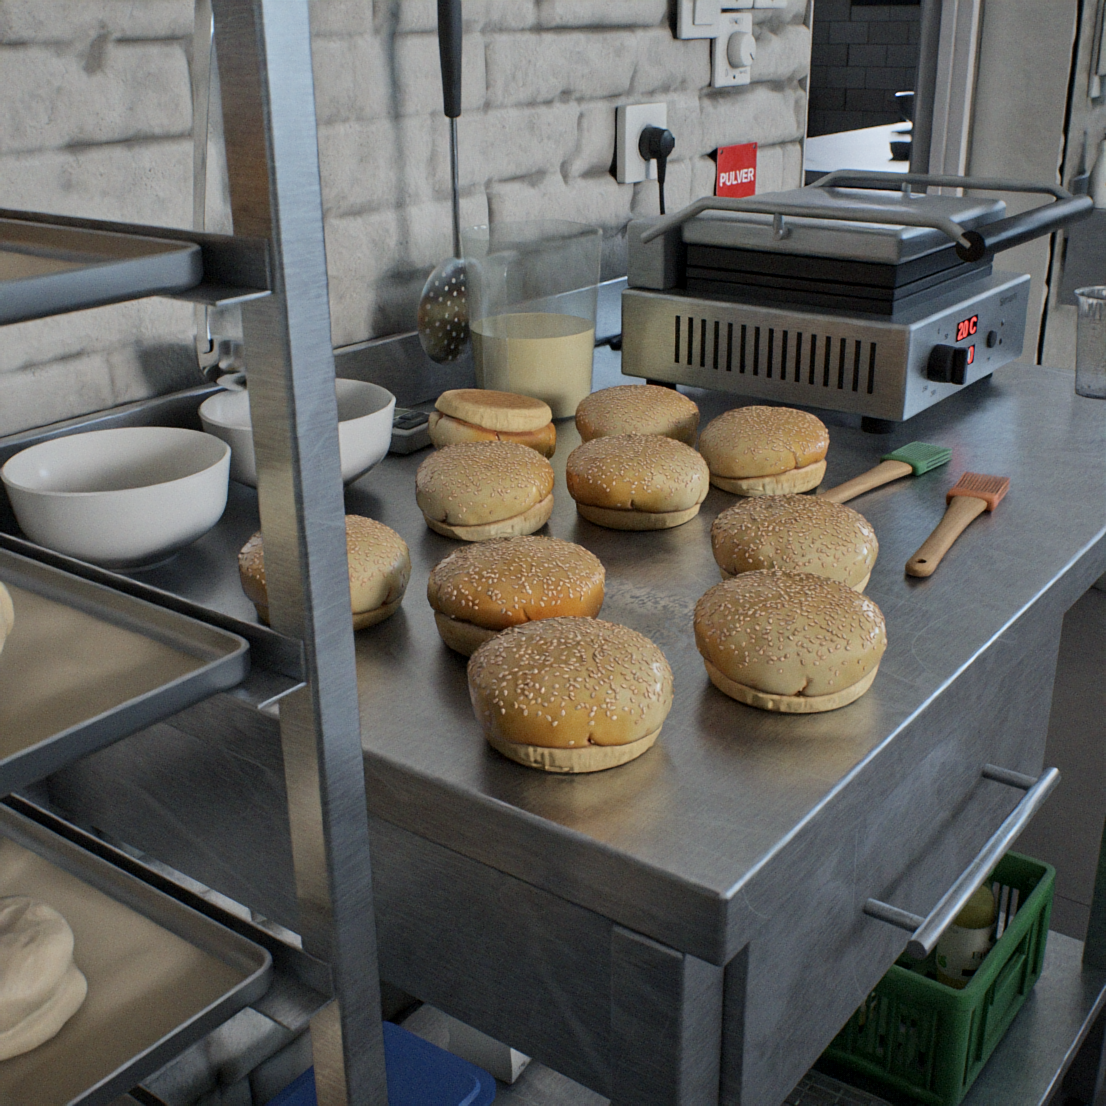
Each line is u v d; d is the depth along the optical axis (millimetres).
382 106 1238
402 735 710
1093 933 1554
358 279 1259
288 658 545
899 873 796
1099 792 2333
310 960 602
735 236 1236
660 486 966
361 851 590
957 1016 1305
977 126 2842
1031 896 1443
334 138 1196
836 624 719
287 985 610
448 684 764
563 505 1039
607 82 1493
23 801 723
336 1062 619
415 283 1325
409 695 752
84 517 864
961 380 1185
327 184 1199
